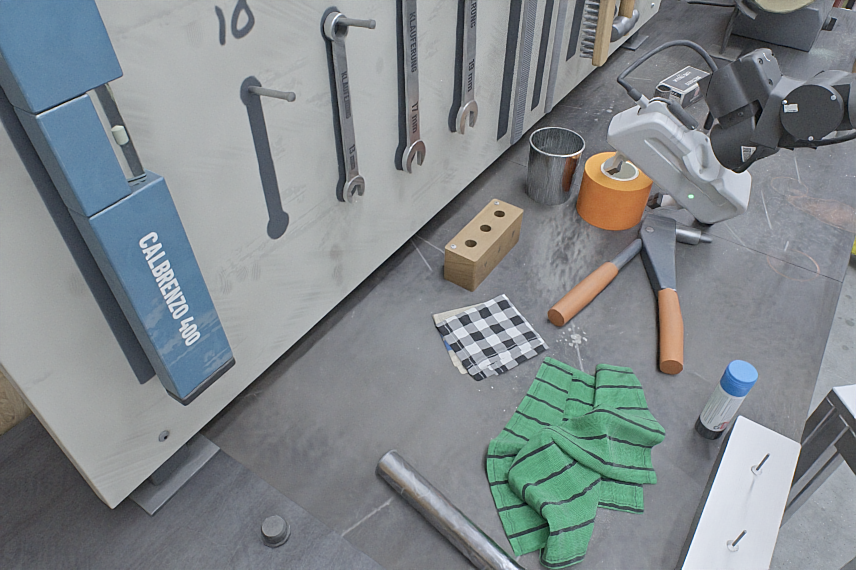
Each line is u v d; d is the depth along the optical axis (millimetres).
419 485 537
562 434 567
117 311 415
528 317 716
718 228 841
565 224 842
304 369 657
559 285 755
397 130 618
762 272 779
